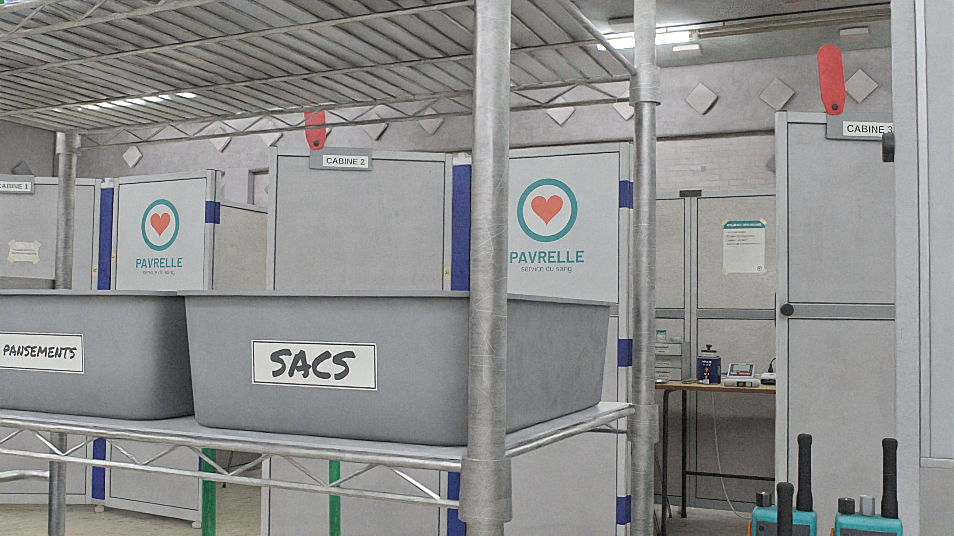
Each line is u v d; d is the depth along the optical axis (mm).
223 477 673
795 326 2995
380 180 3868
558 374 811
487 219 588
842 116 3026
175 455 4459
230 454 5408
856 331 3004
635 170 989
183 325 780
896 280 1291
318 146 3821
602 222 3628
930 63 1292
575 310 846
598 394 943
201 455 684
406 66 986
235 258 5701
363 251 3844
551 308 780
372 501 3803
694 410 4894
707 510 4967
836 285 3008
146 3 731
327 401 669
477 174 593
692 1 8789
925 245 1281
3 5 798
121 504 4603
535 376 754
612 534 3548
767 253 4782
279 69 1006
